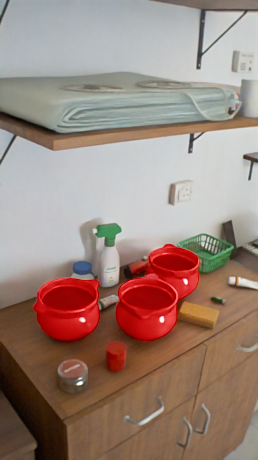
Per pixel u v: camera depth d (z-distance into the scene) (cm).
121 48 113.1
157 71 124.3
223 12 132.7
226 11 124.5
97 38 107.1
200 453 139.7
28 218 114.5
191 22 125.6
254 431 182.2
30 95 70.2
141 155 132.9
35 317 116.6
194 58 132.1
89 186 124.1
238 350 123.6
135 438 103.6
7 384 113.1
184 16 122.9
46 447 99.0
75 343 107.2
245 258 180.6
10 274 117.3
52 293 114.4
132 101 70.7
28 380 95.5
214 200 167.5
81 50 105.6
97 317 107.5
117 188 131.5
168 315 105.7
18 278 119.6
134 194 137.3
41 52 98.9
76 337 103.9
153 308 119.3
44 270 124.7
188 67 131.9
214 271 145.4
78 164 118.6
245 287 136.2
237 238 190.3
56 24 98.4
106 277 131.2
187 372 107.2
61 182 117.2
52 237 122.2
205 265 140.4
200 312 117.5
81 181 121.5
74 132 66.3
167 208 150.5
